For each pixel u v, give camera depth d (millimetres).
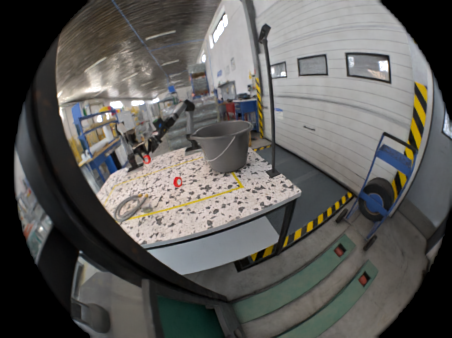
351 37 546
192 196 640
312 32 972
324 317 344
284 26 1288
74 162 84
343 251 758
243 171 770
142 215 546
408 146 288
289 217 675
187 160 1006
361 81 768
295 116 1991
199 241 949
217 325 407
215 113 2659
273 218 1309
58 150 55
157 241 422
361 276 469
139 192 718
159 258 805
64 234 61
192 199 621
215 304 352
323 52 1008
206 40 5186
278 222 1254
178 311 253
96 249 93
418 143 318
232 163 719
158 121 769
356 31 436
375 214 658
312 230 1100
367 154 978
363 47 503
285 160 2259
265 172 731
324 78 1220
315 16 737
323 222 1143
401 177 559
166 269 234
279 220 1272
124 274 135
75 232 71
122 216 510
